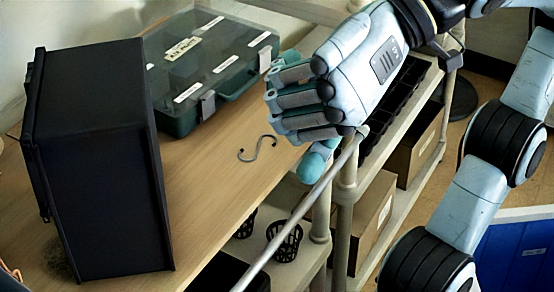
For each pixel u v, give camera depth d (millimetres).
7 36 1102
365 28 596
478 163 947
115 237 806
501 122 938
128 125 720
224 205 965
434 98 2717
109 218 783
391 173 1995
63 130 710
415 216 2235
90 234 793
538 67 936
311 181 637
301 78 589
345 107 593
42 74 804
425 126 2358
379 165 1629
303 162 640
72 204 758
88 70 800
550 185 2340
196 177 1013
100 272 841
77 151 721
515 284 1452
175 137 1083
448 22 618
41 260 875
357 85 592
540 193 2307
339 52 580
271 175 1016
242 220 953
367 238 1881
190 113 1075
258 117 1131
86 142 718
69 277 851
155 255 843
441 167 2432
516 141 917
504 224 1309
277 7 1318
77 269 829
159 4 1476
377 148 1646
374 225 1913
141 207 784
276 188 2209
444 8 603
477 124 954
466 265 923
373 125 1663
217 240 911
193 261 880
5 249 888
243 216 951
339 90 584
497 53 2833
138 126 724
